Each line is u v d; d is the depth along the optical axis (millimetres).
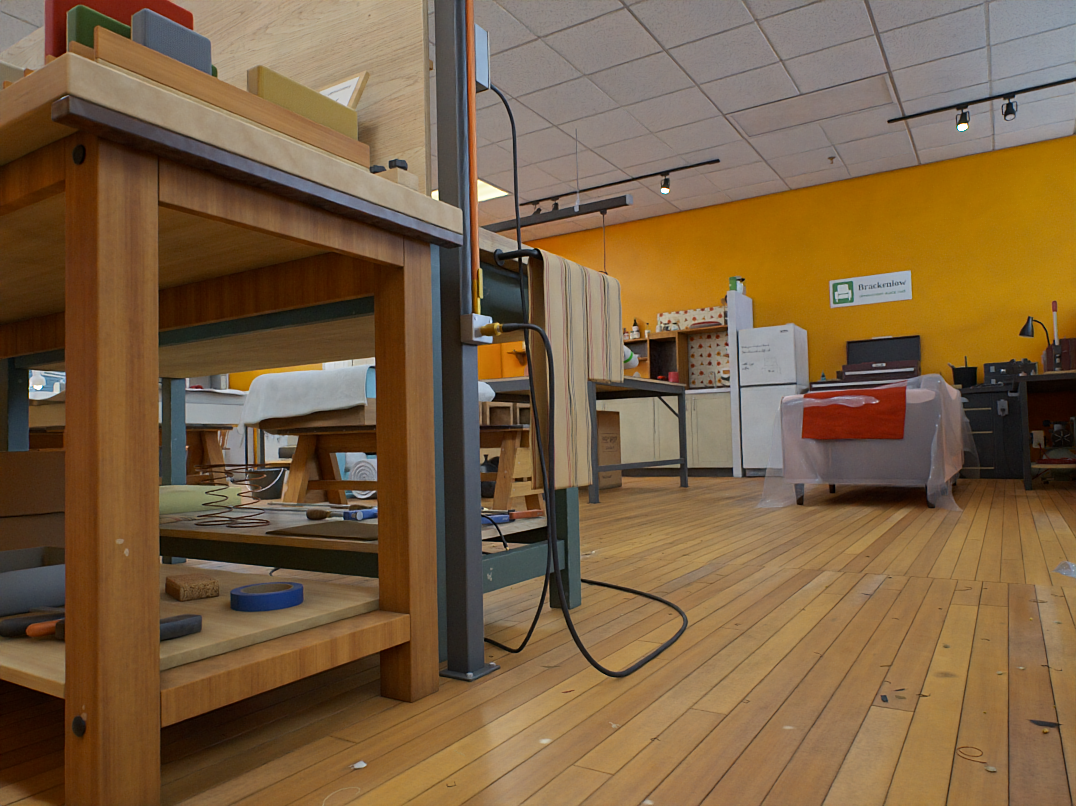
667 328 8475
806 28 4801
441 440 1447
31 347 1994
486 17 4586
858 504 4377
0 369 2328
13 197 918
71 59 758
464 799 873
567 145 6605
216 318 1570
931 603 1809
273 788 914
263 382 3357
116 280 827
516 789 895
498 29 4724
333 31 1518
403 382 1224
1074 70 5452
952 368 6895
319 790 905
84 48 831
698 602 1885
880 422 4126
